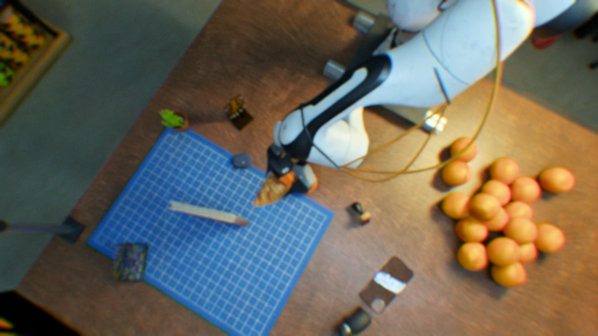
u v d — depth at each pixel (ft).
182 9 6.946
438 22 1.565
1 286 5.809
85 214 3.460
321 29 3.920
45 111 6.466
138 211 3.463
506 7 1.380
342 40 3.894
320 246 3.416
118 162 3.575
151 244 3.397
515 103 3.754
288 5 3.981
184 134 3.636
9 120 6.422
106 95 6.544
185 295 3.300
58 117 6.444
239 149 3.616
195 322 3.259
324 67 3.822
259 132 3.657
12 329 3.231
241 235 3.423
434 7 2.445
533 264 3.400
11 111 6.398
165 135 3.632
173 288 3.313
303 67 3.820
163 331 3.240
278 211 3.476
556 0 1.490
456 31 1.486
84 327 3.241
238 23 3.926
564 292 3.347
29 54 6.403
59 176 6.211
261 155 3.605
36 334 3.353
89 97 6.533
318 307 3.297
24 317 3.488
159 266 3.354
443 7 2.463
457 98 3.760
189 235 3.418
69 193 6.148
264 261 3.373
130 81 6.609
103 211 3.468
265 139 3.642
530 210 3.292
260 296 3.305
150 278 3.330
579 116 6.546
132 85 6.592
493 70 6.729
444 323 3.278
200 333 3.239
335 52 3.862
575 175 3.592
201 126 3.665
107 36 6.804
